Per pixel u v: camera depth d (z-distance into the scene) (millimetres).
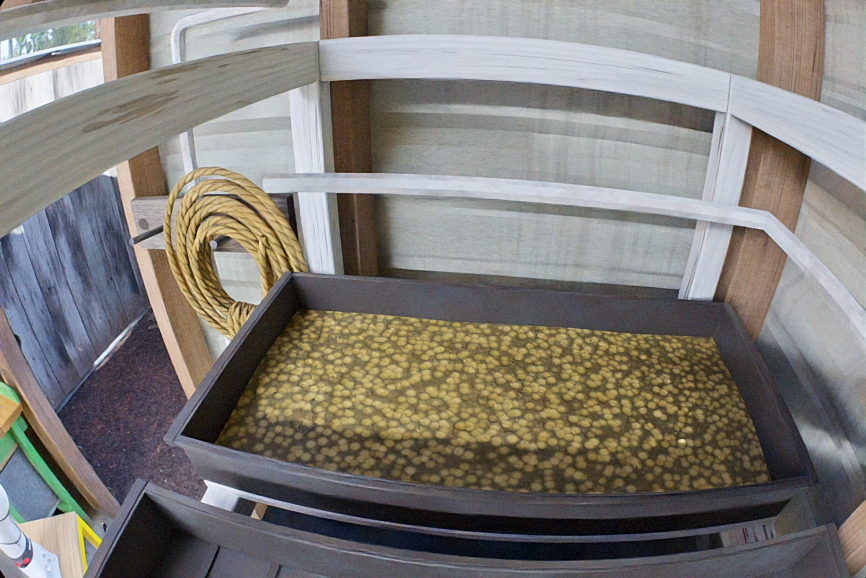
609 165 643
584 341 525
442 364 495
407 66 460
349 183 338
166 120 244
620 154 637
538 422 421
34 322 1962
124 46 541
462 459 386
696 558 234
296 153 527
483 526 327
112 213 2650
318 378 471
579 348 515
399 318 566
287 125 678
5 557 70
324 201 556
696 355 495
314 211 565
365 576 277
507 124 635
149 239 676
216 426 393
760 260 524
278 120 668
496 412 435
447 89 610
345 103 548
